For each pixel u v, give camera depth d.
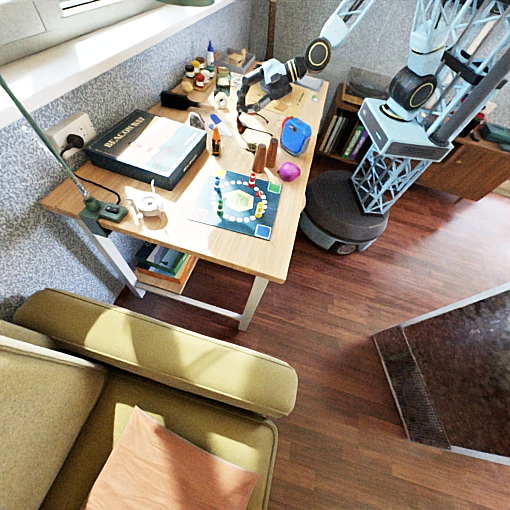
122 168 0.686
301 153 0.869
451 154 1.787
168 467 0.536
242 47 1.819
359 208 1.455
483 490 1.013
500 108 1.829
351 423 1.076
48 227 0.684
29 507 0.468
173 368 0.581
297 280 1.452
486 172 1.804
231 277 1.395
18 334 0.485
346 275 1.529
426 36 0.793
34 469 0.469
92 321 0.609
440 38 0.797
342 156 2.036
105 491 0.506
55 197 0.629
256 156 0.769
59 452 0.521
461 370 0.834
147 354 0.587
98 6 0.704
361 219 1.411
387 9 1.575
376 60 1.797
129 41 0.714
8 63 0.543
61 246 0.749
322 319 1.335
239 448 0.640
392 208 1.981
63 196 0.635
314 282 1.463
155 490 0.516
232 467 0.571
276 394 0.582
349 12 0.644
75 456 0.587
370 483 0.969
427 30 0.779
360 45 1.753
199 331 1.198
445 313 0.895
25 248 0.636
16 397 0.409
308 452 0.994
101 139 0.697
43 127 0.586
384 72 1.841
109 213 0.603
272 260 0.622
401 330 1.104
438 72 0.963
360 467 0.993
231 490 0.534
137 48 0.728
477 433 0.781
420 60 0.859
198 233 0.634
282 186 0.794
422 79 0.896
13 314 0.661
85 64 0.595
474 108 0.840
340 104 1.694
